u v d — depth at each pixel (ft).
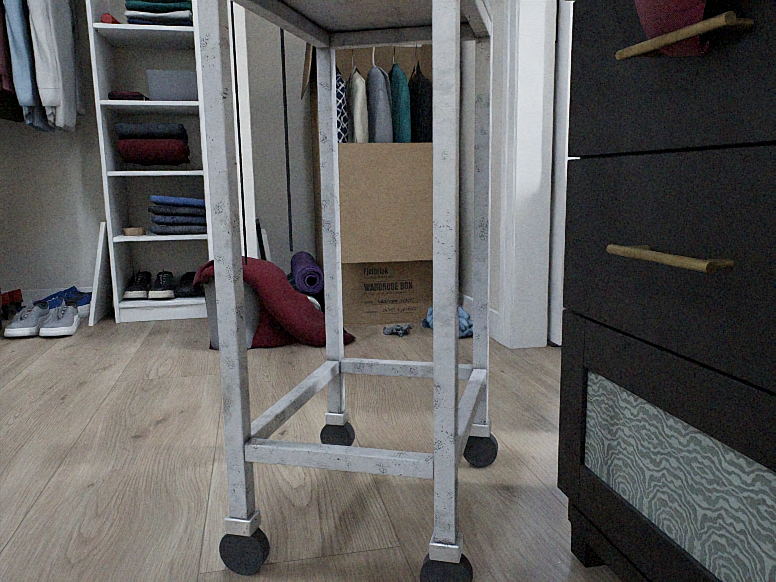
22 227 9.376
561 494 3.840
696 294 2.108
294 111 9.889
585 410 2.905
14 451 4.589
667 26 2.007
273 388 5.870
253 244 7.711
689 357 2.158
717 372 2.040
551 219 7.065
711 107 1.999
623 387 2.558
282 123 9.882
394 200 7.956
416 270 8.337
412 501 3.781
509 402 5.413
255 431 3.122
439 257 2.597
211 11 2.651
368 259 7.869
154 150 8.507
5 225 9.327
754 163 1.841
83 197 9.477
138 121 9.461
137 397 5.687
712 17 1.808
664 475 2.365
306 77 8.142
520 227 6.876
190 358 6.910
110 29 8.175
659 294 2.300
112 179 8.701
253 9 3.076
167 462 4.361
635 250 2.215
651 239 2.330
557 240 6.950
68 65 8.568
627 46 2.419
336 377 4.336
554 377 6.068
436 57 2.468
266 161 9.925
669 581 2.333
